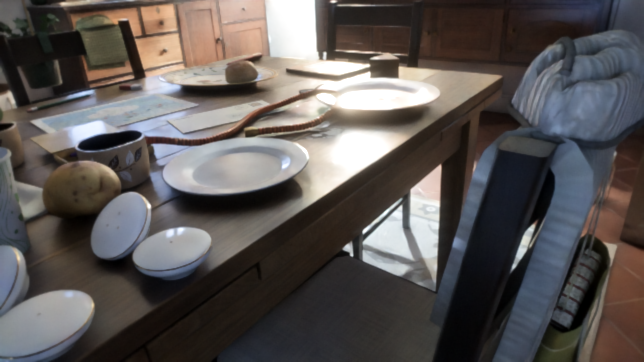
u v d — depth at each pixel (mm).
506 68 3222
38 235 517
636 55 314
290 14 4191
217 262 450
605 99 280
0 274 371
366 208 808
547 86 297
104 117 962
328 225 599
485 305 321
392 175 728
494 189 284
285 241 527
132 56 1467
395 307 786
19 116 1010
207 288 438
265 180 606
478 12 2729
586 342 1288
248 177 619
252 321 606
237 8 3882
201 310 438
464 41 2850
